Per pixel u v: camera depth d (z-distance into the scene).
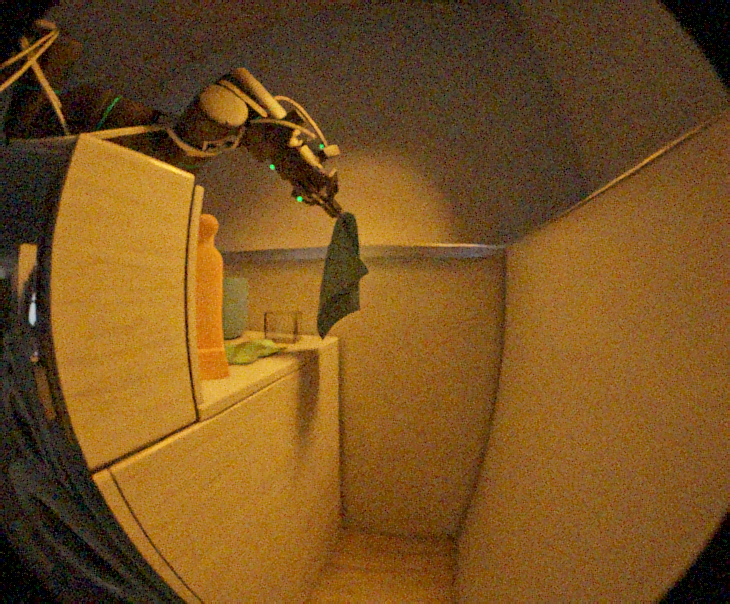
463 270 0.715
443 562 0.597
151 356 0.206
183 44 0.897
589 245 0.258
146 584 0.128
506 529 0.353
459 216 0.832
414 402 0.756
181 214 0.239
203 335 0.355
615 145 0.441
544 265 0.418
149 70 1.000
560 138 0.711
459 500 0.724
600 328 0.233
